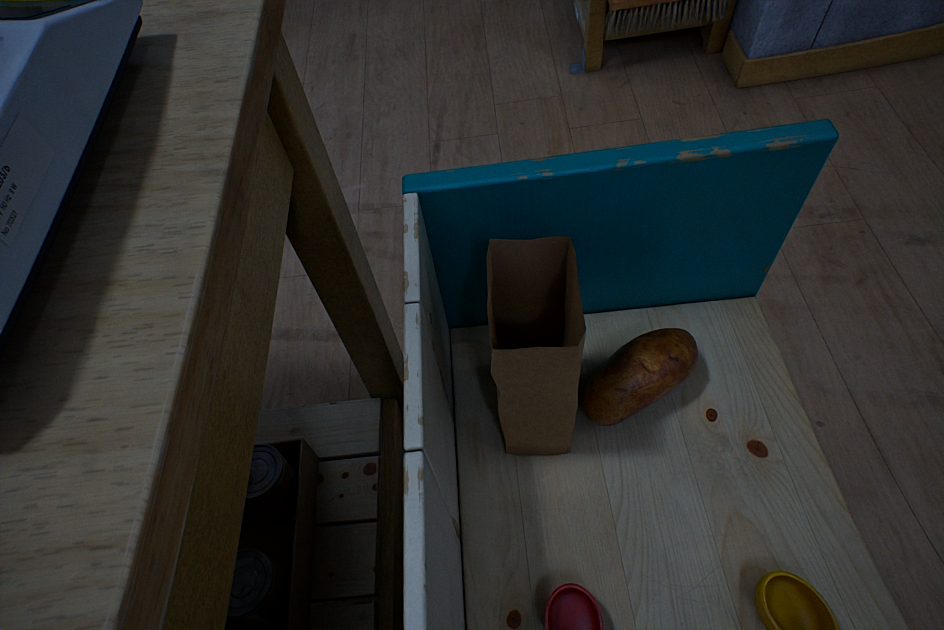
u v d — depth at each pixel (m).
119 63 0.367
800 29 1.534
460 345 0.563
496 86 1.769
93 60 0.342
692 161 0.423
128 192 0.337
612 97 1.685
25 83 0.291
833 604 0.421
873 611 0.417
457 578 0.419
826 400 1.141
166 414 0.256
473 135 1.662
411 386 0.341
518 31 1.908
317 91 1.847
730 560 0.440
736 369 0.521
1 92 0.281
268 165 0.518
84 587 0.221
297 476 0.874
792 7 1.486
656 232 0.482
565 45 1.841
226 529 0.377
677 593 0.432
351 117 1.761
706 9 1.573
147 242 0.314
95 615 0.215
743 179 0.440
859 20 1.531
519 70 1.799
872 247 1.318
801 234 1.357
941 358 1.166
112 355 0.276
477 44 1.894
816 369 1.176
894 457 1.074
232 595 0.733
